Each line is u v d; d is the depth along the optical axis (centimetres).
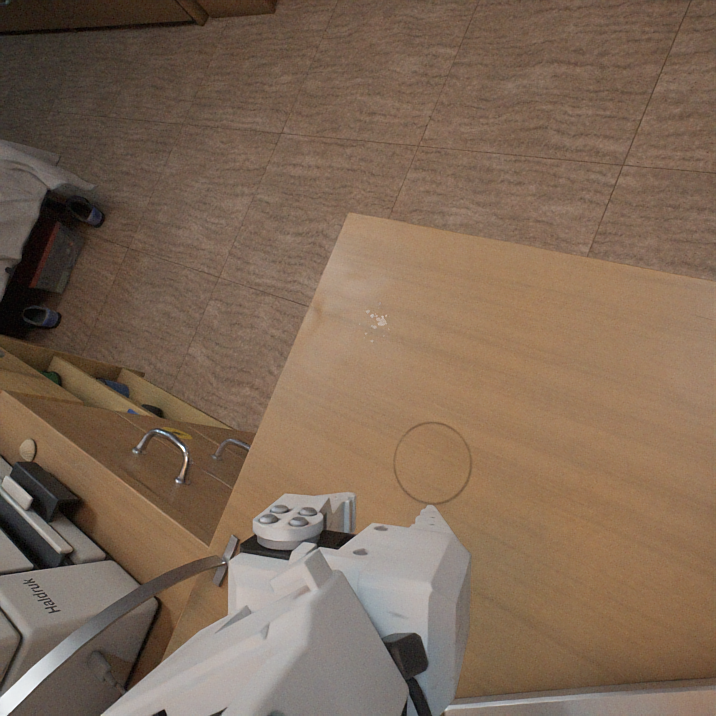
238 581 14.1
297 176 150.5
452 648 12.5
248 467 40.8
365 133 142.0
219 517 56.7
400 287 38.1
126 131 201.1
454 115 129.4
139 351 165.7
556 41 120.7
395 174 133.7
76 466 58.7
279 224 149.3
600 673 26.8
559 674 27.6
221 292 154.0
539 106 118.7
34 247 188.7
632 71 110.3
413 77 138.6
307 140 152.1
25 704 38.5
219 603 39.0
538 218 112.4
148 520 51.3
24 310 191.3
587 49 116.4
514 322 33.4
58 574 45.1
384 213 132.4
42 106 240.9
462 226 120.8
